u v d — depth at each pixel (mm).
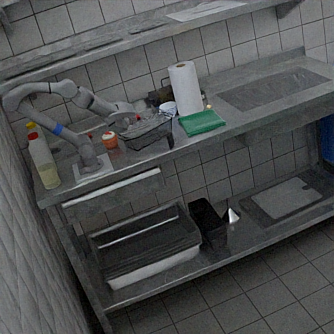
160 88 2230
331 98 1984
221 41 2299
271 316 2089
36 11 1963
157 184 1921
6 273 1010
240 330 2066
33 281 1286
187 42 2246
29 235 1543
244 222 2443
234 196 2673
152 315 2289
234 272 2412
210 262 2240
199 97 2084
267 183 2701
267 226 2364
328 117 2552
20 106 1673
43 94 2137
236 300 2236
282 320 2050
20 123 2162
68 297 1893
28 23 1975
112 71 2195
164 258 2202
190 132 1926
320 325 1962
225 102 2137
